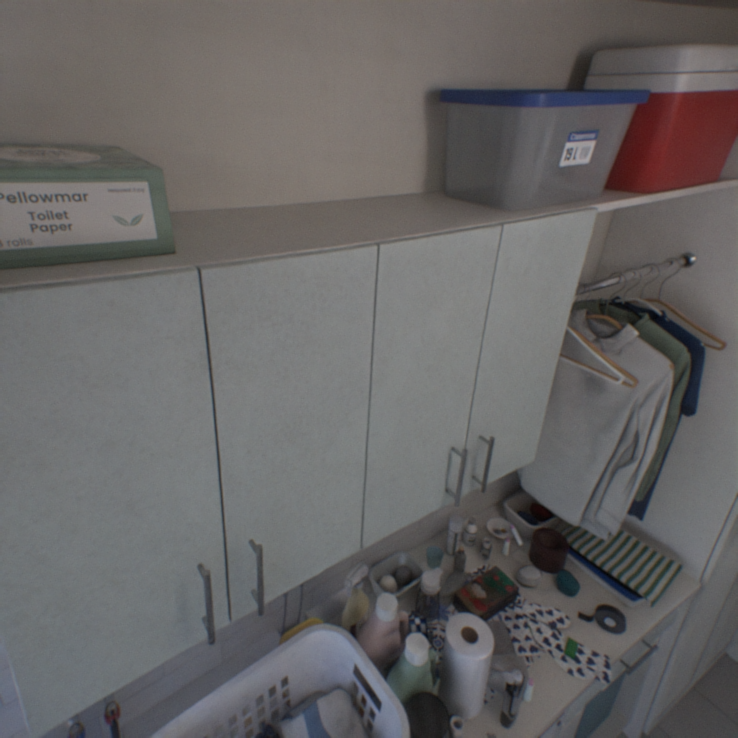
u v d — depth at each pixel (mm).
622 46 1564
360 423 1051
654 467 1669
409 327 1023
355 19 1083
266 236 901
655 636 1999
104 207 710
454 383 1181
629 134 1362
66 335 673
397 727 1254
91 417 732
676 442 1891
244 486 938
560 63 1452
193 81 957
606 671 1626
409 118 1242
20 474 712
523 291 1192
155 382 762
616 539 2010
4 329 635
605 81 1381
